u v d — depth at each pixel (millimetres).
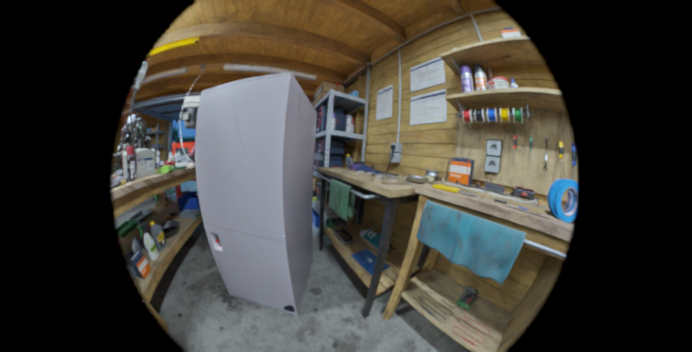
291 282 619
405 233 1073
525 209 220
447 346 386
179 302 381
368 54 1366
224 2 351
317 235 1632
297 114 599
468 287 528
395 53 1024
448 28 534
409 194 561
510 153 422
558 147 178
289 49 1267
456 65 505
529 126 309
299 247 785
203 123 470
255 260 591
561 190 111
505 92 306
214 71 1338
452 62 519
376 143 1379
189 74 1134
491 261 229
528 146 332
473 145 599
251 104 464
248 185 523
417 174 981
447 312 441
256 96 459
